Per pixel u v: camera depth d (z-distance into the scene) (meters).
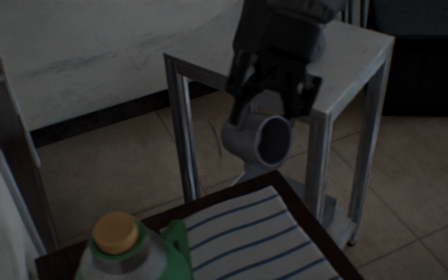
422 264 1.825
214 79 1.305
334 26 1.420
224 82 1.289
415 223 1.963
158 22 2.306
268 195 0.965
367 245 1.901
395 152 2.260
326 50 1.331
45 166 2.316
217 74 1.285
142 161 2.306
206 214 0.938
